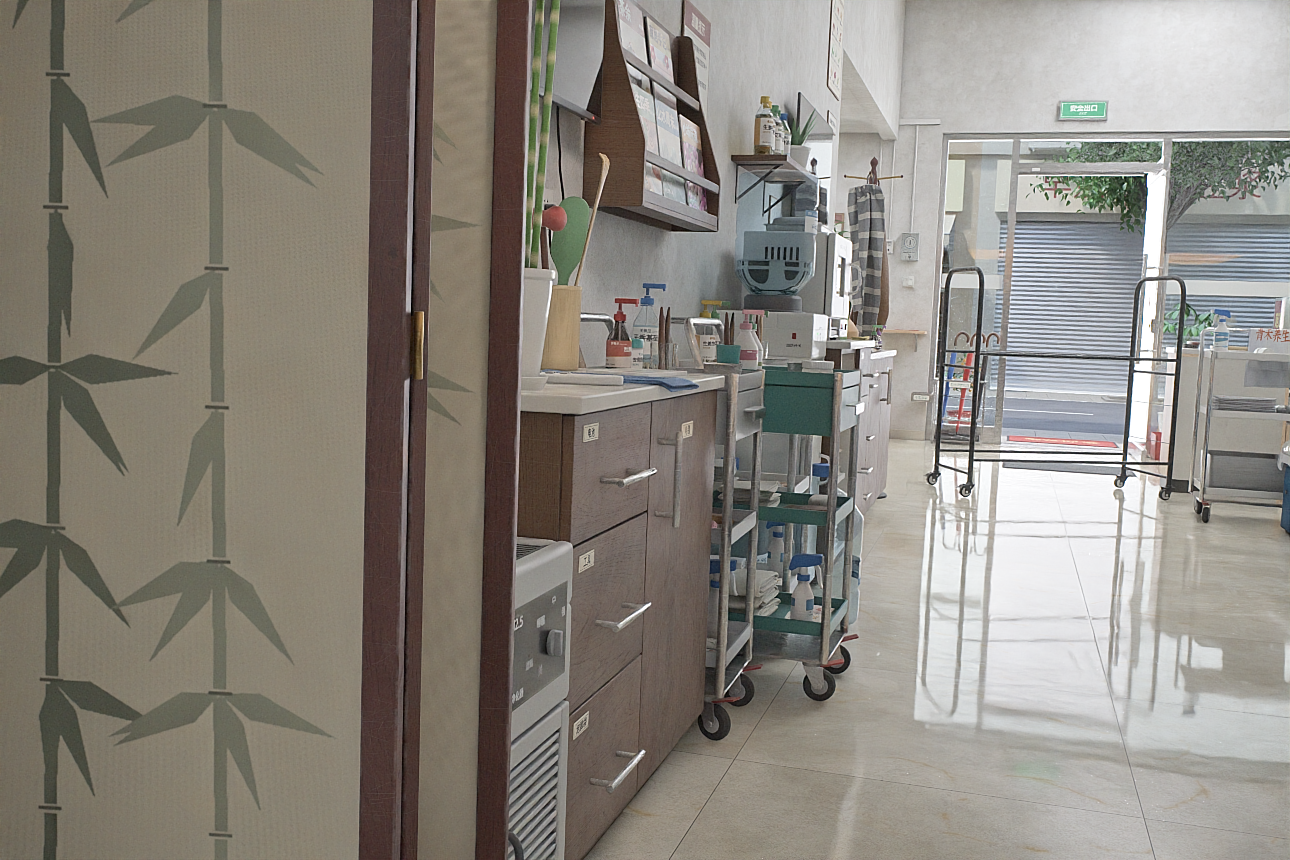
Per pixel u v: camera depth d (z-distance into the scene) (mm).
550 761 1639
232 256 1056
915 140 9716
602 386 1935
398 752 1084
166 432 1074
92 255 1064
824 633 2857
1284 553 5227
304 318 1057
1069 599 4152
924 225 9747
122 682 1098
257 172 1048
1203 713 2941
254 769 1097
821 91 5992
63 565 1091
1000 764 2540
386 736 1077
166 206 1056
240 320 1061
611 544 1882
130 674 1096
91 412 1076
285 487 1071
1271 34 8925
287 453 1069
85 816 1111
